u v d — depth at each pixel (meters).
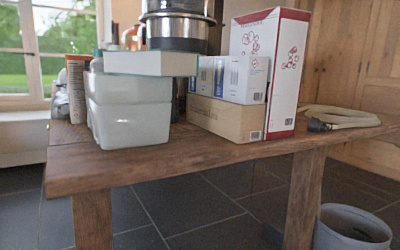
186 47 0.751
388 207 1.741
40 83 2.339
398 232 1.471
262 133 0.531
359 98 2.387
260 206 1.695
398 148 2.145
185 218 1.532
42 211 1.551
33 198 1.693
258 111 0.510
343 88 2.512
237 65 0.495
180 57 0.431
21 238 1.310
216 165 0.445
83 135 0.528
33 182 1.915
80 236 0.557
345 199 1.829
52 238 1.318
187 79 0.784
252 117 0.506
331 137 0.601
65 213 1.539
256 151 0.487
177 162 0.405
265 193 1.874
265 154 0.501
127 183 0.370
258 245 1.321
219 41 1.001
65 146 0.455
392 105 2.156
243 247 1.303
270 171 2.279
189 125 0.651
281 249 1.269
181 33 0.737
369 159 2.357
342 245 1.012
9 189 1.799
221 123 0.551
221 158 0.447
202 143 0.502
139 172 0.375
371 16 2.237
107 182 0.355
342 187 2.016
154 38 0.763
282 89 0.527
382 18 2.164
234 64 0.503
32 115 2.123
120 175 0.362
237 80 0.498
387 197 1.880
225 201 1.743
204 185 1.966
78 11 2.361
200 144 0.495
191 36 0.749
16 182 1.905
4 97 2.232
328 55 2.618
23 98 2.302
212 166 0.441
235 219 1.540
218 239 1.356
